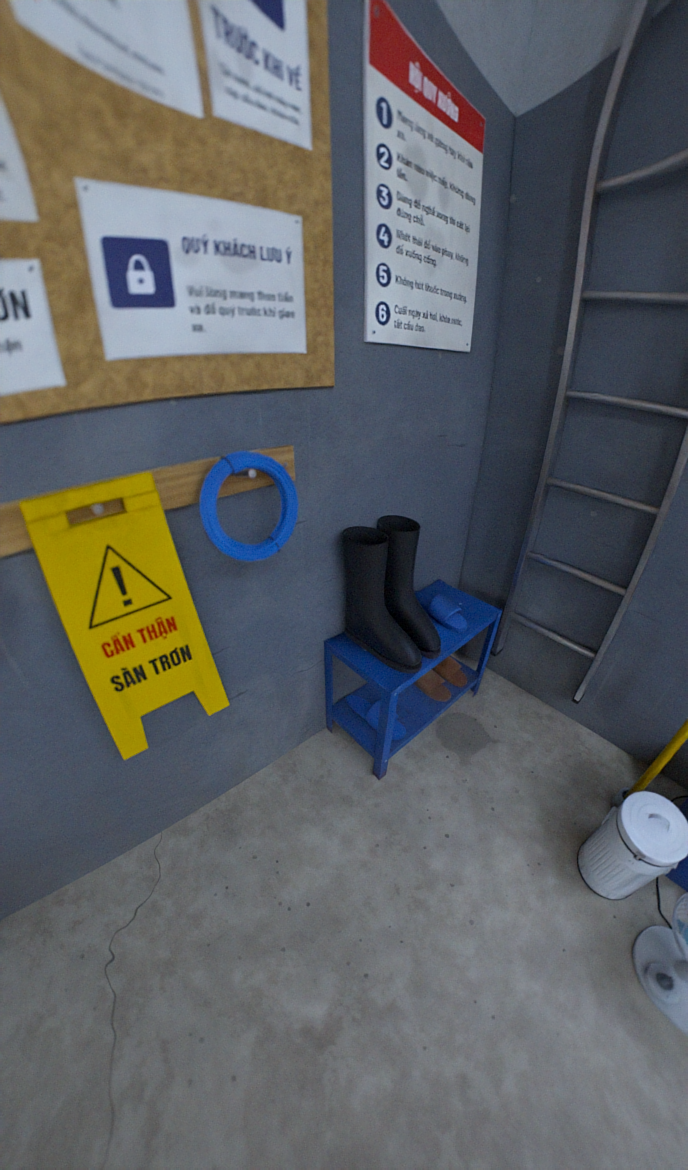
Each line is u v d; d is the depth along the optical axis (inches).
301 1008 27.44
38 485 21.44
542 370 42.08
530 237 35.96
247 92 17.50
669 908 30.92
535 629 54.17
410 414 40.36
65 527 21.99
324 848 41.25
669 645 40.84
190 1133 20.52
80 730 30.15
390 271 30.19
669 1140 20.21
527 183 33.15
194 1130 20.61
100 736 31.73
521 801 45.01
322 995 28.41
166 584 27.94
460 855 39.80
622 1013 24.58
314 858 40.24
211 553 31.87
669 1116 20.79
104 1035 24.57
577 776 47.26
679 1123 20.64
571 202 31.03
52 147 14.09
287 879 38.20
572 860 37.68
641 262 29.03
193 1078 22.70
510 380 45.76
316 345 29.23
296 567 39.00
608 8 24.54
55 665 26.66
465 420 47.43
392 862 39.62
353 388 34.02
